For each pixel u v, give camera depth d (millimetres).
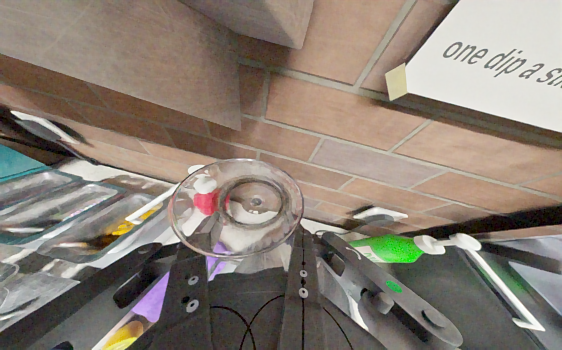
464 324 234
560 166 168
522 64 99
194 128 252
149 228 300
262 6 55
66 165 444
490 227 305
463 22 90
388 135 183
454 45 98
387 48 119
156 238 297
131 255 58
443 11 99
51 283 206
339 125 187
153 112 242
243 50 142
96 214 259
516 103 116
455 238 204
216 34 101
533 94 110
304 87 158
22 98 291
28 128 313
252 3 54
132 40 63
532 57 95
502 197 227
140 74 71
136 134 308
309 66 141
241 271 203
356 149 213
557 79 101
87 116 293
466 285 250
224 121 158
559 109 114
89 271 265
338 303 196
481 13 86
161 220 329
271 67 149
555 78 101
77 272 261
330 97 161
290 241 93
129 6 58
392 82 124
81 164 460
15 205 244
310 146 228
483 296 228
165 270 65
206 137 265
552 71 98
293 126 203
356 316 295
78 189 293
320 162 253
